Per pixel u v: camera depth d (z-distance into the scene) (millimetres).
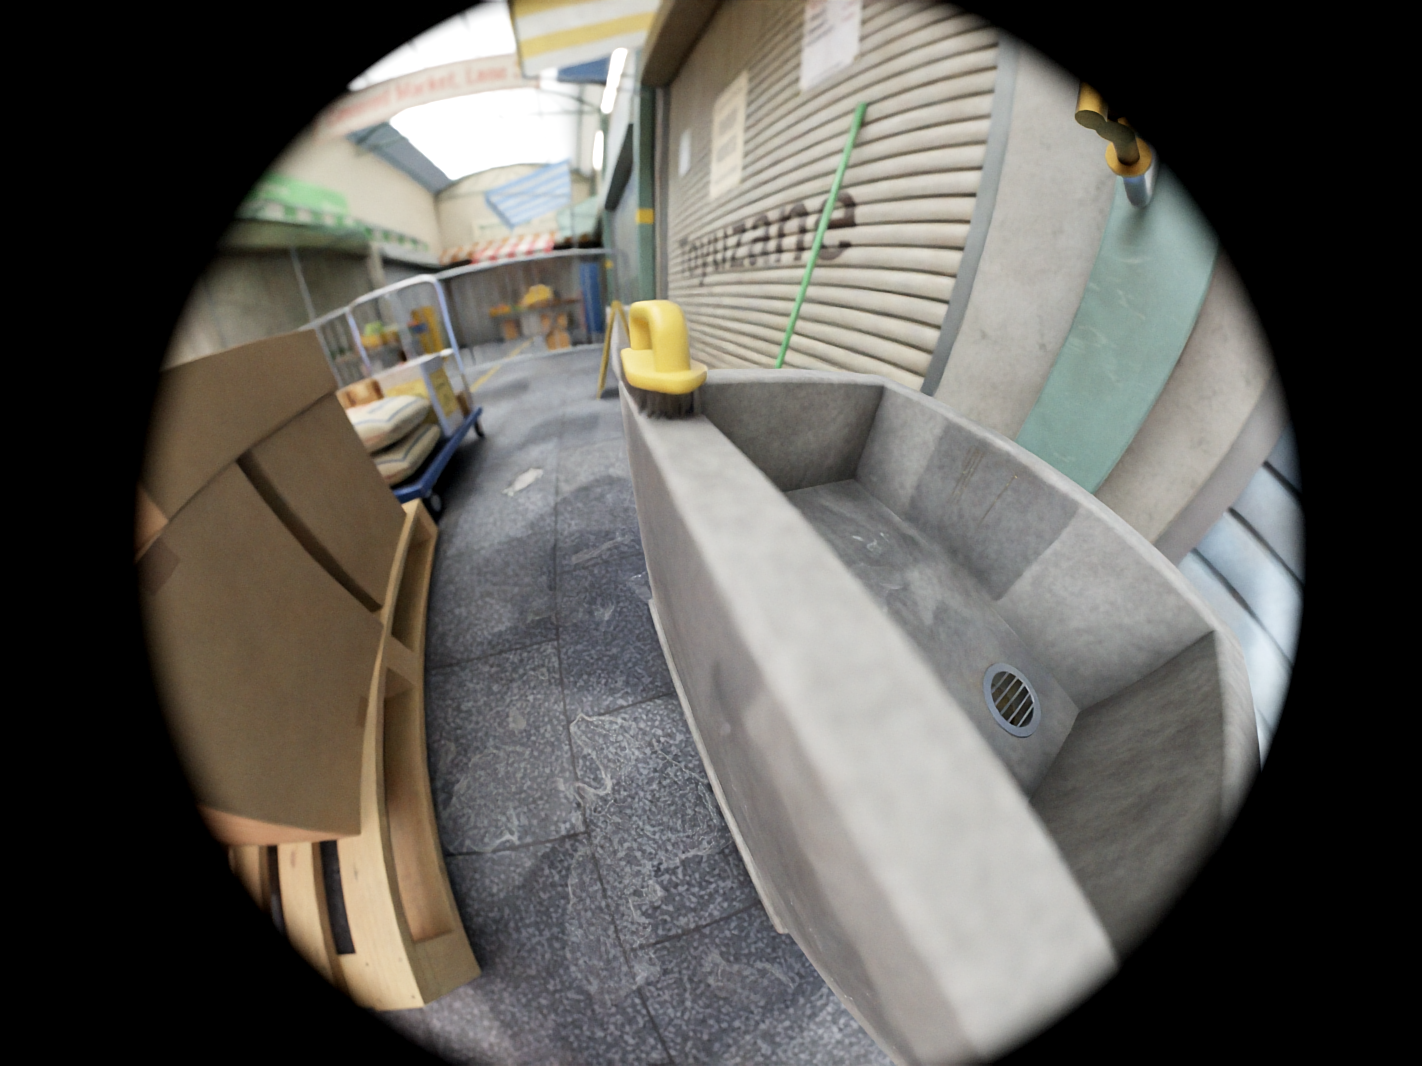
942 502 373
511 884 267
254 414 163
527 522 888
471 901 228
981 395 458
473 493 999
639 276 2159
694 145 1050
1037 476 241
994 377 420
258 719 114
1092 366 198
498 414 1661
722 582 111
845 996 77
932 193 372
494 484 1047
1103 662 185
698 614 168
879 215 508
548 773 413
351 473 439
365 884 131
